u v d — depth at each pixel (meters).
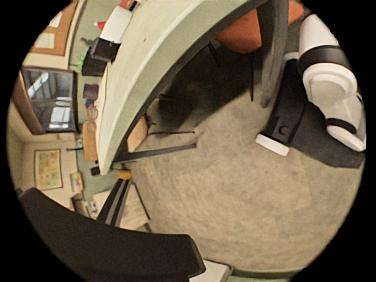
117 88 0.113
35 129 0.671
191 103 0.929
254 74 0.567
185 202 1.025
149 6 0.078
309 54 0.069
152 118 1.344
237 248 0.611
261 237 0.499
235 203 0.683
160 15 0.055
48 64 0.350
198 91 0.874
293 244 0.303
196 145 0.913
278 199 0.480
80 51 0.505
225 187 0.744
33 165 0.669
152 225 1.662
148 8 0.079
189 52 0.104
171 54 0.068
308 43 0.062
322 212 0.238
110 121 0.134
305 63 0.088
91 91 0.358
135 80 0.079
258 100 0.576
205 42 0.095
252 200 0.601
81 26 0.314
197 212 0.924
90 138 0.621
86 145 0.579
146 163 1.505
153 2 0.071
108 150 0.182
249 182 0.627
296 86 0.299
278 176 0.500
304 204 0.350
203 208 0.877
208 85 0.808
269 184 0.535
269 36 0.096
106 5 0.276
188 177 0.984
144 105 0.168
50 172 0.921
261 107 0.568
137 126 0.691
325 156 0.232
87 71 0.225
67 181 1.136
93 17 0.311
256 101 0.585
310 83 0.101
